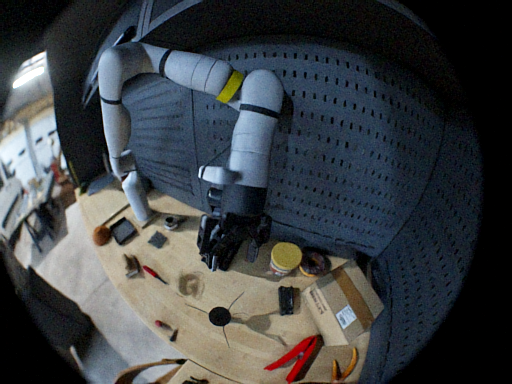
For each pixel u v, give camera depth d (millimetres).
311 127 309
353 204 338
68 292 479
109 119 237
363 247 366
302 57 229
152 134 596
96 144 911
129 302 273
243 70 306
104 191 760
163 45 245
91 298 629
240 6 119
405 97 132
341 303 216
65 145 585
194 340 224
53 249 776
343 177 323
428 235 121
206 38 256
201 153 511
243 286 389
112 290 839
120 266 377
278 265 374
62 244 959
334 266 418
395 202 255
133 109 585
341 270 297
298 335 231
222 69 183
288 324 269
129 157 454
